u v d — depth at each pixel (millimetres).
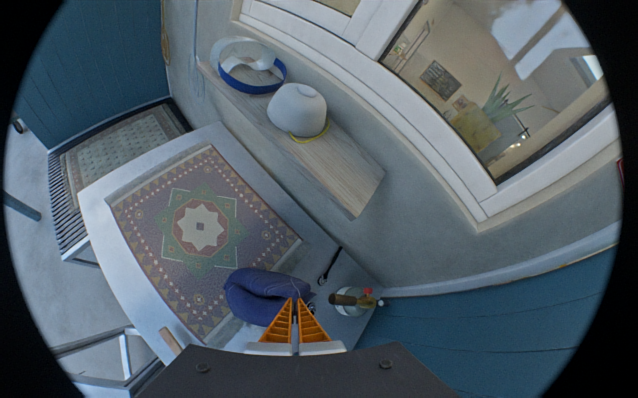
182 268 346
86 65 392
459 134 262
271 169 646
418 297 486
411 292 493
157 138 800
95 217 280
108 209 312
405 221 390
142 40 596
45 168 529
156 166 437
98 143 591
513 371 96
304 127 281
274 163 611
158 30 633
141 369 202
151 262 314
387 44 253
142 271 297
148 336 225
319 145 301
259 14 337
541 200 163
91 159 538
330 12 270
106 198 315
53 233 456
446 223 318
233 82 269
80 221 410
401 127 314
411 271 462
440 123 260
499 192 235
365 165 327
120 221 314
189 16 452
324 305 450
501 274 250
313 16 293
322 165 277
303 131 285
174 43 642
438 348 269
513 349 128
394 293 559
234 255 423
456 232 310
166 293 296
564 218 130
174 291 308
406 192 351
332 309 451
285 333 96
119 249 288
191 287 333
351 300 308
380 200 408
